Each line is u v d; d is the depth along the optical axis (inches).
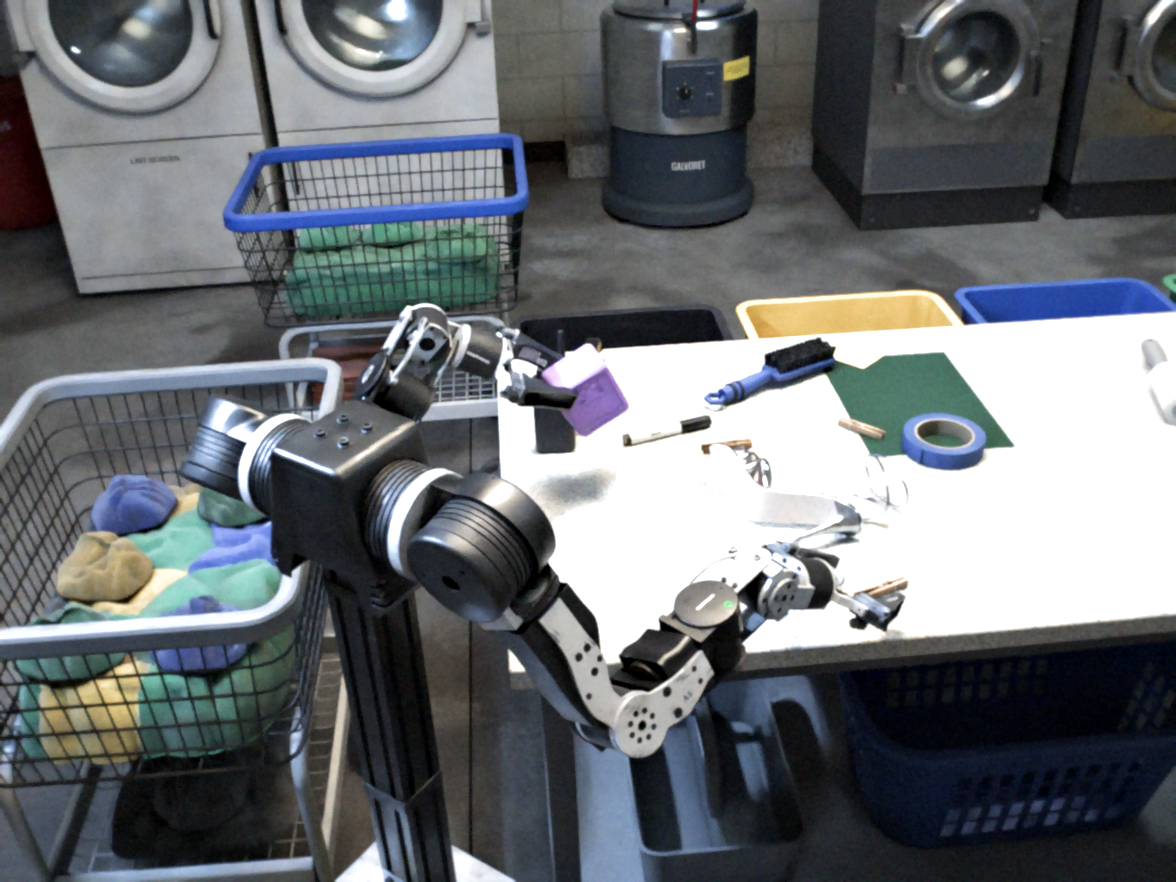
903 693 80.66
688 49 173.59
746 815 75.23
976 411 67.43
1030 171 183.03
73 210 166.26
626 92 180.43
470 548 37.46
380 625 44.33
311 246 117.87
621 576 55.45
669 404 69.37
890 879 70.68
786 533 57.94
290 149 121.83
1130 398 68.20
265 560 72.38
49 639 55.56
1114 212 188.48
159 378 78.73
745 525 58.64
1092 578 54.03
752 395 69.97
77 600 68.87
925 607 52.72
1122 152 182.59
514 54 211.53
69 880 69.34
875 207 184.65
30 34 151.19
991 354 73.49
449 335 55.56
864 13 174.27
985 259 175.52
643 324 93.99
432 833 51.73
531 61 212.45
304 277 113.30
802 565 47.72
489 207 105.64
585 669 40.52
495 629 40.06
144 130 161.31
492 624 39.93
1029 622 51.56
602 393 58.08
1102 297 96.20
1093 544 56.25
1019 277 169.49
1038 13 170.19
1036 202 186.45
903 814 70.43
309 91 160.57
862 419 67.08
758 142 212.30
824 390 70.21
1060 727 80.65
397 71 158.31
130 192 165.63
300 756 65.78
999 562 55.33
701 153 183.55
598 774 78.84
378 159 166.33
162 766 77.76
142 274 172.50
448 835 52.97
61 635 55.57
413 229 119.20
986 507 59.24
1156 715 81.42
